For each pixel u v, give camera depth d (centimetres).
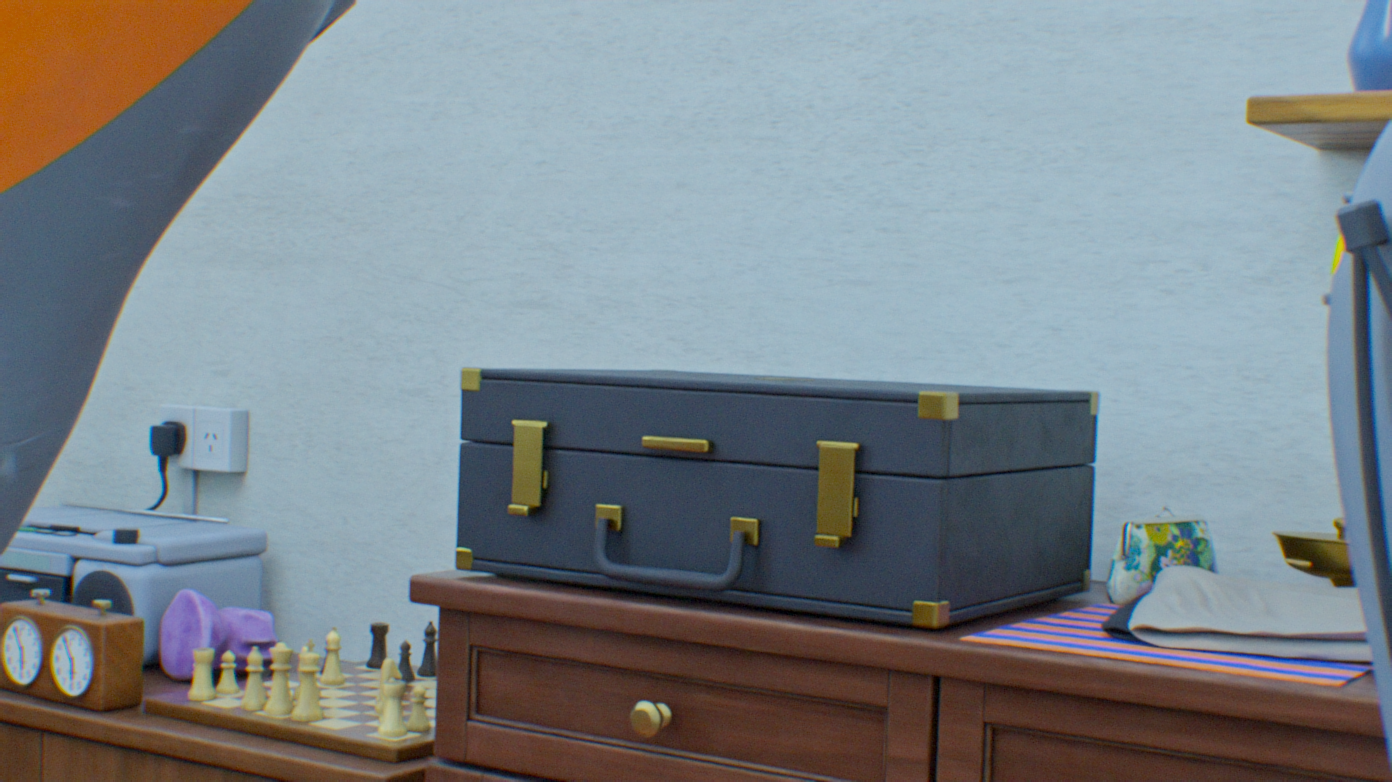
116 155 27.0
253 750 176.6
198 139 28.5
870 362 189.0
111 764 187.7
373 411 223.3
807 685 142.7
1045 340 179.3
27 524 228.4
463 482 162.1
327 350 227.0
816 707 143.3
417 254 219.5
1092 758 131.9
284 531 230.9
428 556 219.1
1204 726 126.9
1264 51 168.2
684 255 200.3
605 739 153.0
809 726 143.7
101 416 247.8
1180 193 172.3
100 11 25.1
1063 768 133.1
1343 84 164.7
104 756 188.3
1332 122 145.9
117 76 26.0
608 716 153.4
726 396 148.3
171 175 28.6
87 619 191.5
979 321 182.8
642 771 150.6
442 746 161.3
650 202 202.5
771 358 194.9
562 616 153.1
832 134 191.0
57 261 27.5
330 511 227.0
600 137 205.9
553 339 209.4
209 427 233.0
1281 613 140.8
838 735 142.4
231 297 235.3
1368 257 50.1
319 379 227.7
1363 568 53.2
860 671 140.4
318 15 29.7
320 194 227.3
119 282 29.6
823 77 191.4
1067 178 178.0
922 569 139.6
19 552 220.7
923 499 139.5
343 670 210.4
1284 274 167.5
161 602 213.5
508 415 159.5
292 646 230.4
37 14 24.5
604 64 205.5
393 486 221.8
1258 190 168.6
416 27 219.3
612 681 153.1
